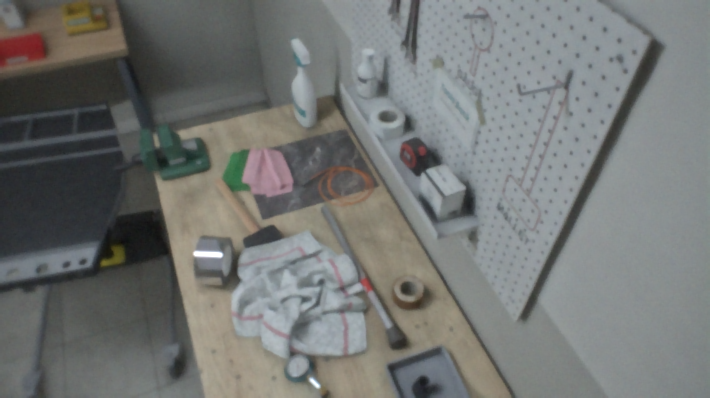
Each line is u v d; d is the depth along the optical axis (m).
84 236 1.676
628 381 0.821
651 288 0.722
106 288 2.397
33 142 1.930
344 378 1.204
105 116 2.054
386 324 1.264
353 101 1.308
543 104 0.790
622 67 0.636
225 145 1.700
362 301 1.317
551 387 1.041
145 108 2.951
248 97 3.220
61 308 2.328
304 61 1.587
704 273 0.636
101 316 2.305
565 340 0.949
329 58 1.808
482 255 1.108
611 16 0.630
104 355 2.190
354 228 1.487
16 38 2.238
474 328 1.305
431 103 1.129
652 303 0.728
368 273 1.389
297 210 1.527
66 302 2.348
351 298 1.331
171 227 1.480
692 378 0.699
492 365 1.230
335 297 1.272
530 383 1.116
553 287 0.938
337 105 1.875
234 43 2.948
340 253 1.430
